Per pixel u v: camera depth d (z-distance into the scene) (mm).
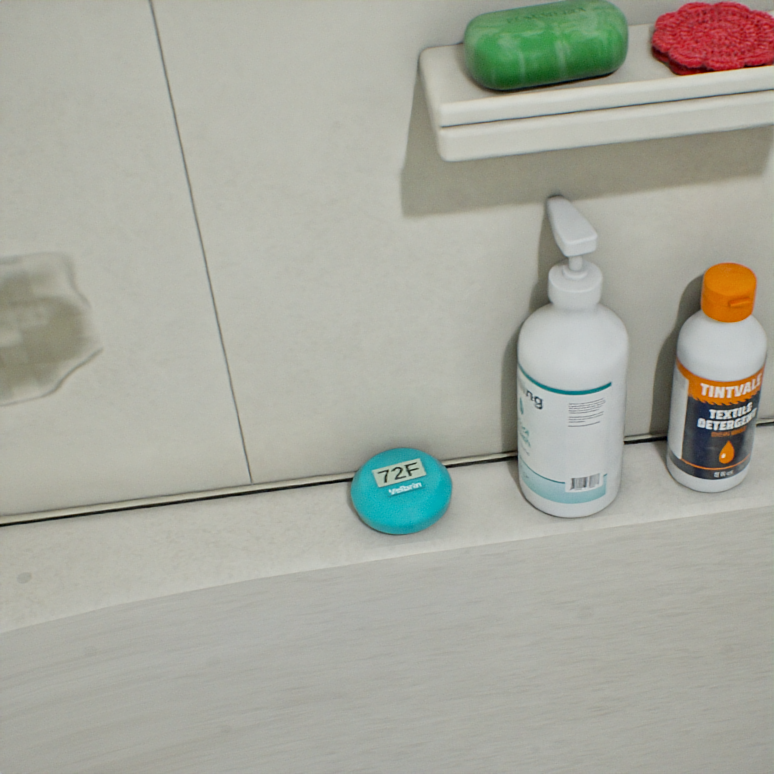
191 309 853
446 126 692
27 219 792
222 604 922
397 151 796
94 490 948
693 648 1024
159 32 726
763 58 706
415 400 932
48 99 743
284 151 785
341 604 941
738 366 863
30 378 871
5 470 923
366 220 825
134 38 726
